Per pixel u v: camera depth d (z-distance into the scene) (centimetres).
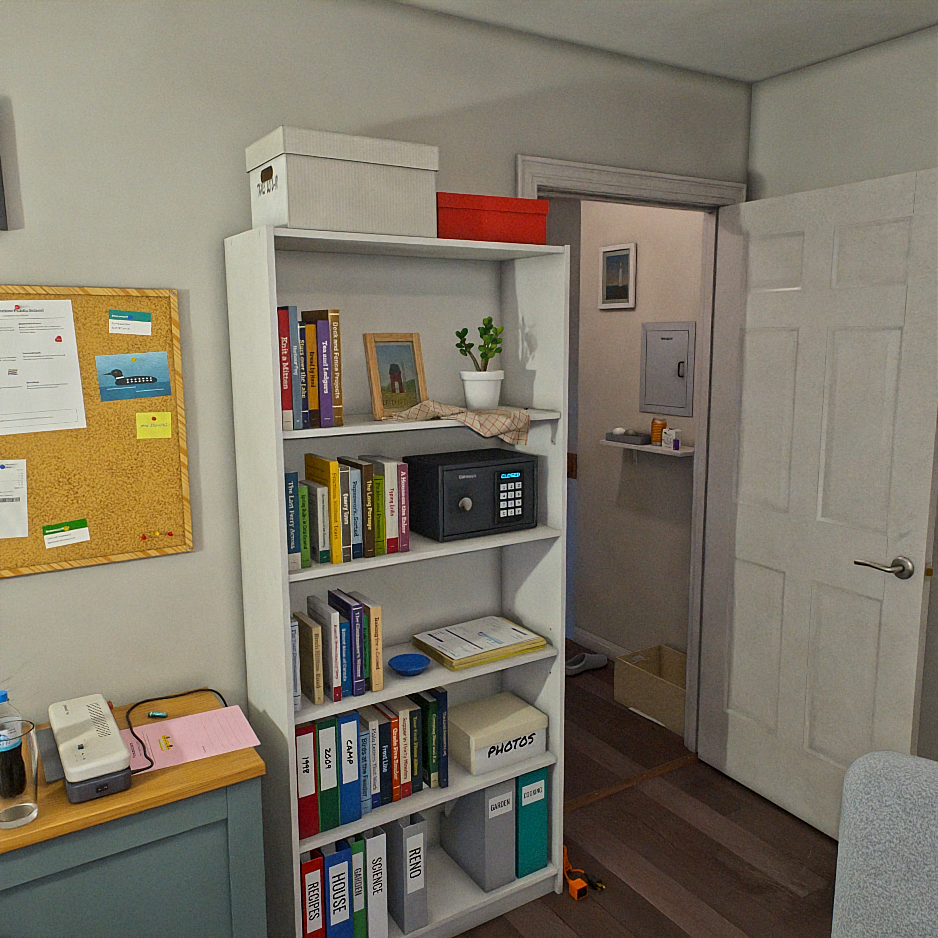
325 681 200.3
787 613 272.0
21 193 173.7
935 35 232.6
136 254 186.9
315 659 194.1
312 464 197.3
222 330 199.1
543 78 238.6
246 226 199.0
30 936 151.3
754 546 281.4
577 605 431.0
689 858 256.2
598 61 248.2
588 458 412.9
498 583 250.7
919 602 232.7
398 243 187.6
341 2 204.4
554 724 234.2
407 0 210.6
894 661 240.8
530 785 232.5
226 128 193.7
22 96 171.7
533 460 222.0
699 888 242.6
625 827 272.2
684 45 245.0
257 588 197.9
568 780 300.6
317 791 197.8
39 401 179.2
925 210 222.1
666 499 369.8
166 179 188.2
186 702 197.7
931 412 225.1
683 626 368.1
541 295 221.6
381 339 201.2
